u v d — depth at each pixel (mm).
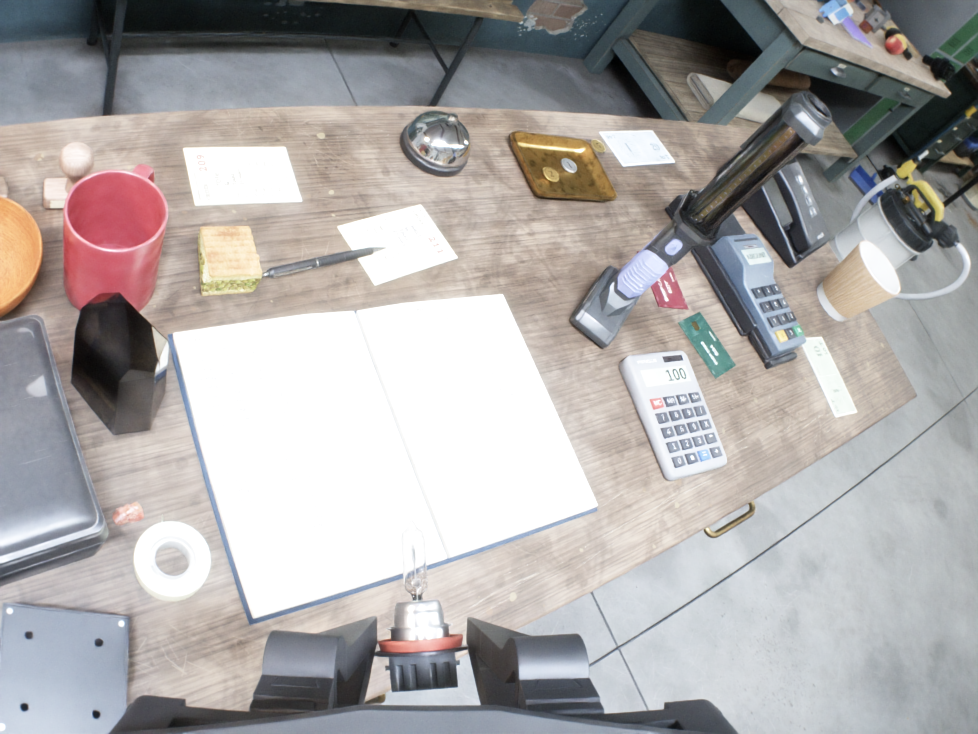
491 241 804
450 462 630
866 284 1024
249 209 671
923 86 2882
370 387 631
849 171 3993
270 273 638
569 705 168
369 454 597
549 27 2756
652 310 881
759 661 1888
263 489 540
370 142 792
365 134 794
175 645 464
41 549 385
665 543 715
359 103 2202
